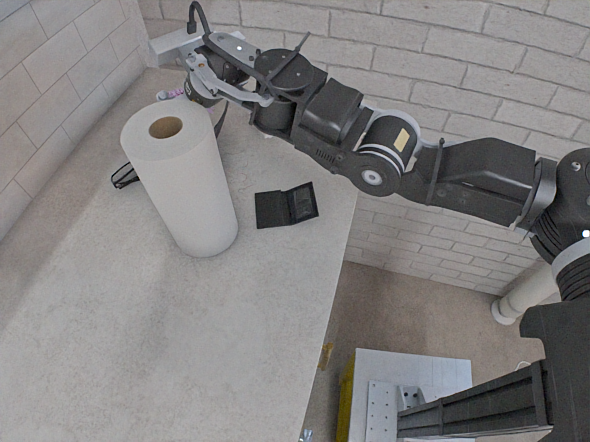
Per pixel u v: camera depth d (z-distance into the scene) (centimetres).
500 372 129.5
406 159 35.8
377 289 150.5
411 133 36.8
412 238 130.8
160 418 43.2
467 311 144.4
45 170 65.3
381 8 67.7
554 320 26.9
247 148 71.0
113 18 72.3
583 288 24.7
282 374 46.7
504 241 117.2
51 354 47.3
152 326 50.2
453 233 121.5
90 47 68.5
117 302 52.2
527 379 34.0
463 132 86.7
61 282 53.9
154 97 81.1
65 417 42.5
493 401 38.6
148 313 51.4
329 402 124.9
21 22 51.7
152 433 42.1
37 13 54.1
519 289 125.8
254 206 62.7
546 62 65.7
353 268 156.2
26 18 52.4
